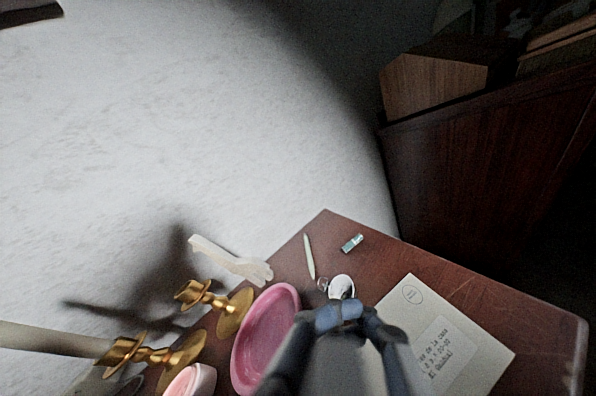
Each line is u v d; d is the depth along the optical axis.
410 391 0.052
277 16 0.270
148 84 0.204
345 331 0.110
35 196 0.173
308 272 0.261
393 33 0.445
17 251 0.174
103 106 0.187
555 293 0.488
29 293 0.187
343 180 0.477
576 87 0.192
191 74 0.226
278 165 0.342
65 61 0.163
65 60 0.163
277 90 0.302
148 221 0.239
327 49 0.340
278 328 0.196
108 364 0.175
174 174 0.244
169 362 0.220
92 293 0.221
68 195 0.188
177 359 0.226
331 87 0.370
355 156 0.482
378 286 0.183
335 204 0.483
